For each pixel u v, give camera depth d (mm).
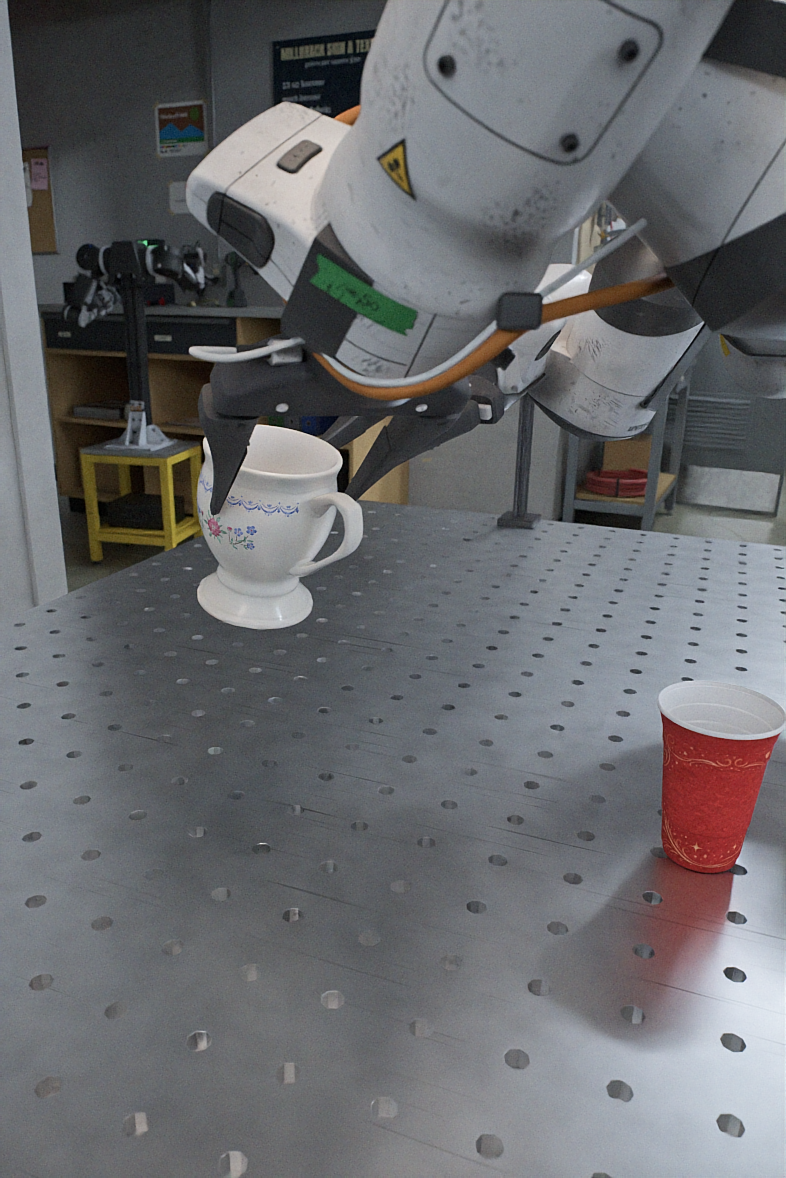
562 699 798
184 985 458
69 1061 410
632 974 472
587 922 512
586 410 728
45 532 1919
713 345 4379
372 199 274
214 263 4163
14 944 484
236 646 914
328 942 492
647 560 1231
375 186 271
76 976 462
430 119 236
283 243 312
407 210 266
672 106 275
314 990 457
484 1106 392
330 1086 401
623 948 491
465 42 217
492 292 292
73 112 4243
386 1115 400
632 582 1134
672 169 285
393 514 1460
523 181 242
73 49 4138
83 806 616
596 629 971
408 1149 371
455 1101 394
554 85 216
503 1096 397
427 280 284
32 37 4214
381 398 330
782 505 4774
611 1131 381
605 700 798
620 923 511
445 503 4028
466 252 273
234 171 315
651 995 458
